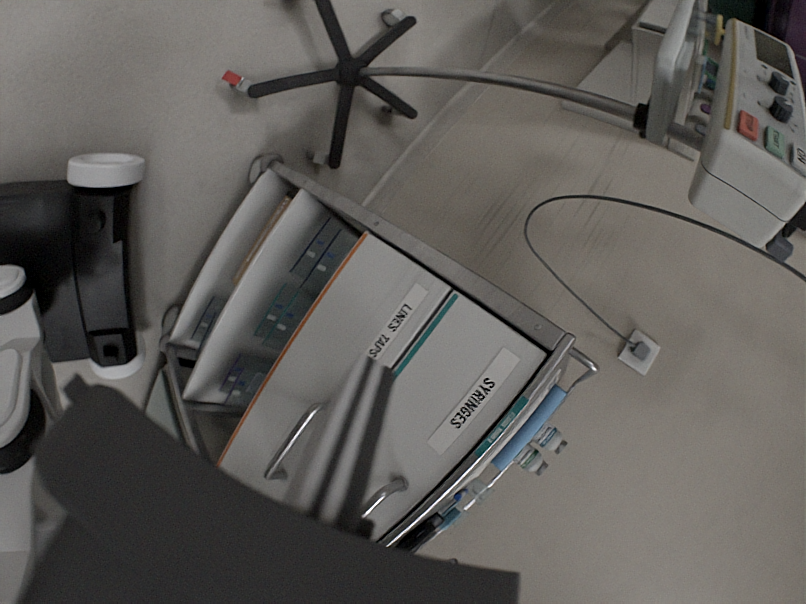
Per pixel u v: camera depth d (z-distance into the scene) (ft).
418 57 2.951
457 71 1.550
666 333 1.894
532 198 2.789
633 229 2.237
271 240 1.855
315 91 2.495
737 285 1.624
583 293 2.327
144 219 2.002
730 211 0.585
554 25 3.406
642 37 1.373
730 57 0.412
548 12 3.564
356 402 0.268
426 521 1.164
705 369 1.642
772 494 0.914
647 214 2.196
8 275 0.709
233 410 2.268
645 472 1.654
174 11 1.147
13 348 0.562
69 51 0.700
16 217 0.787
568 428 2.072
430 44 2.918
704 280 1.808
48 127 0.906
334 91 2.624
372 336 1.227
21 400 0.455
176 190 2.110
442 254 1.182
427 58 3.032
